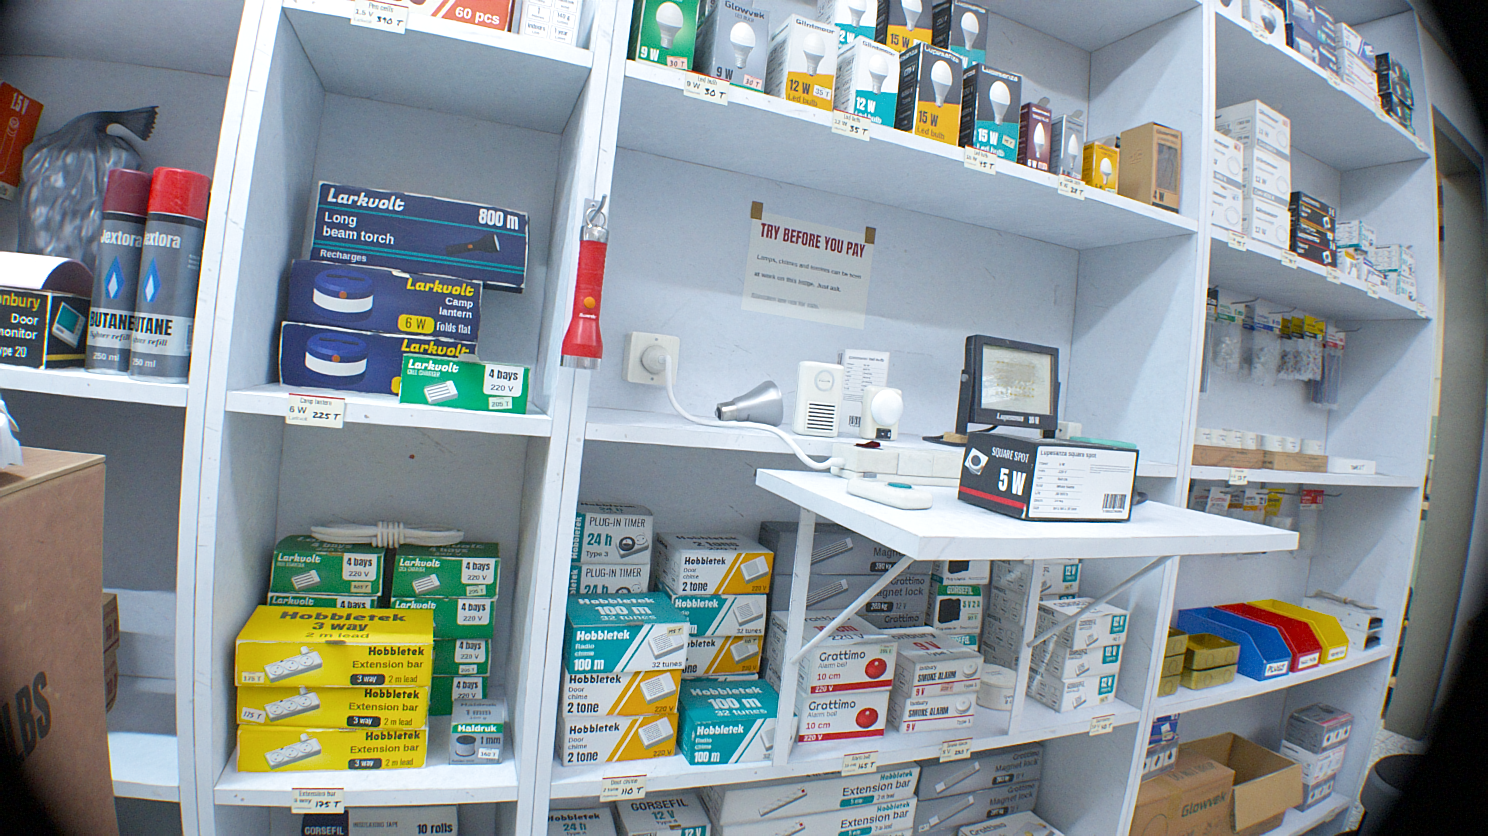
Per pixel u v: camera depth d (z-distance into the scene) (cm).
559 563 70.7
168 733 66.8
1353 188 152.7
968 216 111.3
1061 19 114.8
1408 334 138.7
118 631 70.7
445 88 79.1
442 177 87.7
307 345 73.2
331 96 82.7
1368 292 121.1
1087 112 124.3
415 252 77.6
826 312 106.8
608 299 95.4
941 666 91.9
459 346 79.1
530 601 72.8
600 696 76.4
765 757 80.5
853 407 97.1
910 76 88.5
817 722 85.6
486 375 70.6
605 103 70.8
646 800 98.3
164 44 68.9
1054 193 93.6
